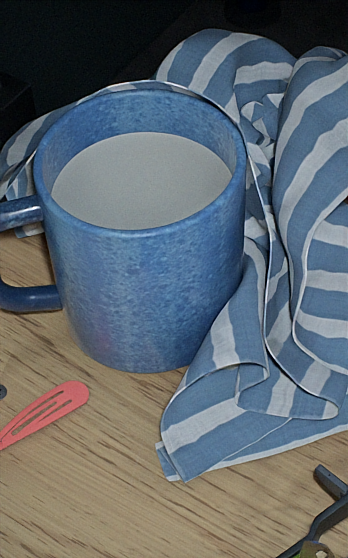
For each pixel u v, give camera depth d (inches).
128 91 17.39
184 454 17.01
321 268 18.74
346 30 79.13
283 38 78.75
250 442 17.31
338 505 14.91
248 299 17.50
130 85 17.28
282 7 81.10
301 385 17.04
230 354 16.64
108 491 17.13
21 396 18.31
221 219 16.06
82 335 18.12
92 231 15.59
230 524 16.68
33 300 18.11
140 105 17.56
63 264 16.82
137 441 17.68
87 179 18.35
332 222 18.95
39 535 16.68
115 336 17.55
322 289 18.44
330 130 17.80
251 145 20.04
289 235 17.38
